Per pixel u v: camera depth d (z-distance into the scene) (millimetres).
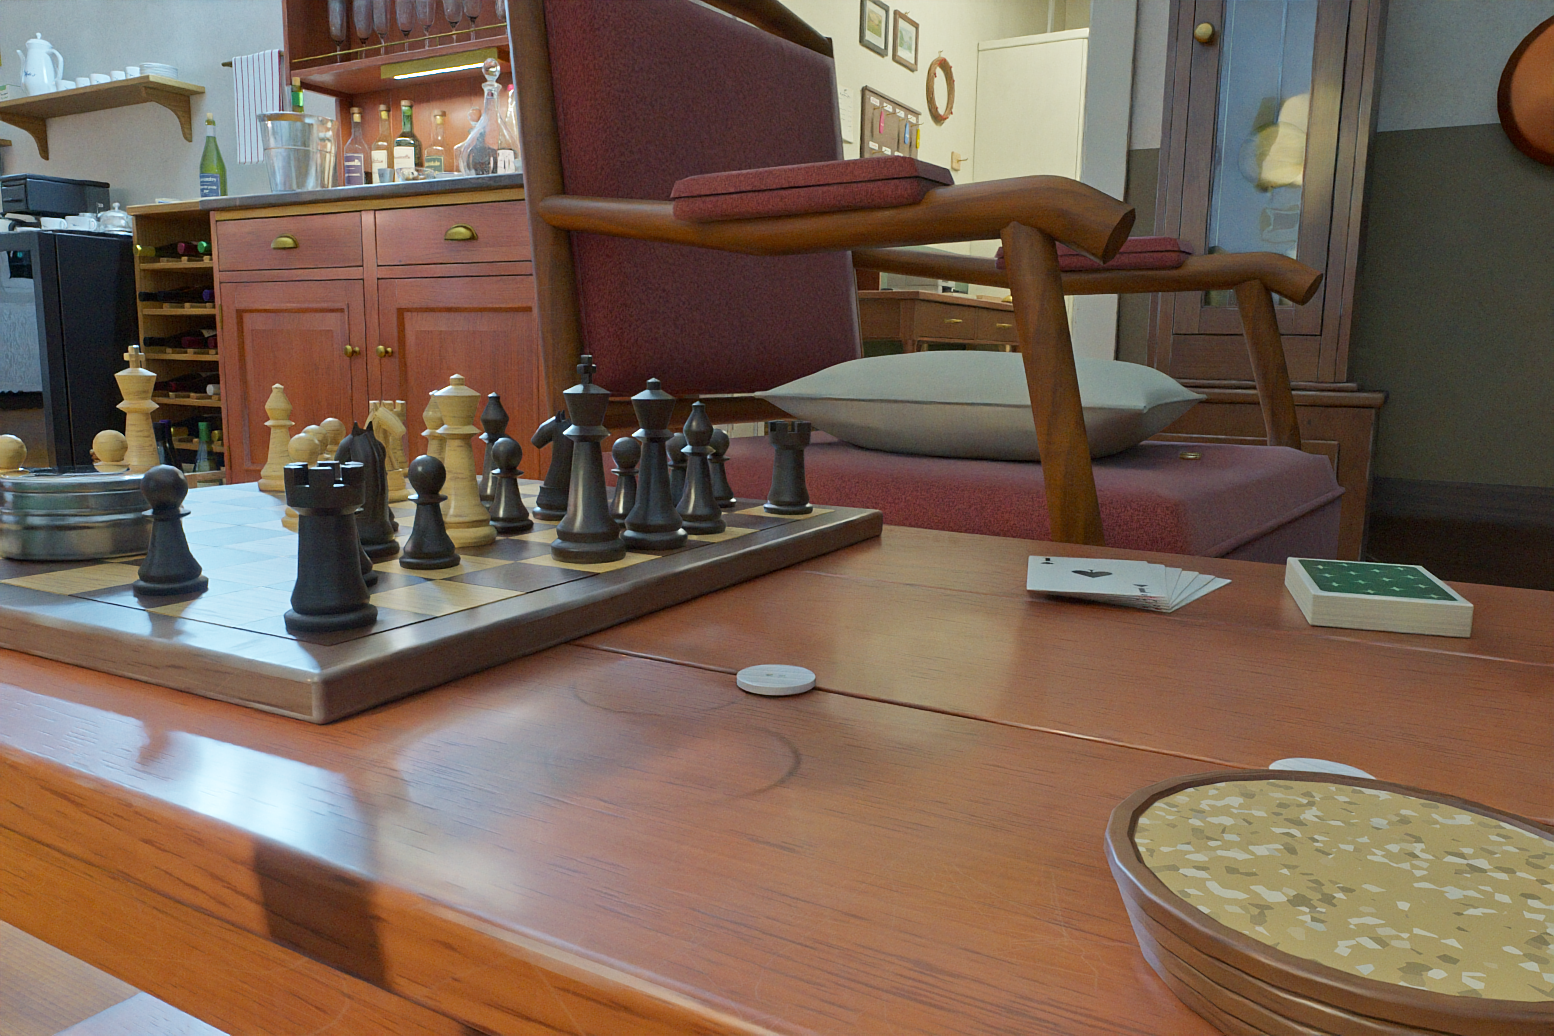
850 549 614
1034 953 200
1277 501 972
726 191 867
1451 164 2016
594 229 1020
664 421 511
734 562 509
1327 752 307
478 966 208
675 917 211
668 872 229
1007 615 463
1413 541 2109
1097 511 737
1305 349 1950
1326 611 452
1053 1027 178
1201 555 757
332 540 355
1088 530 733
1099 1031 177
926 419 1001
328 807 258
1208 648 416
